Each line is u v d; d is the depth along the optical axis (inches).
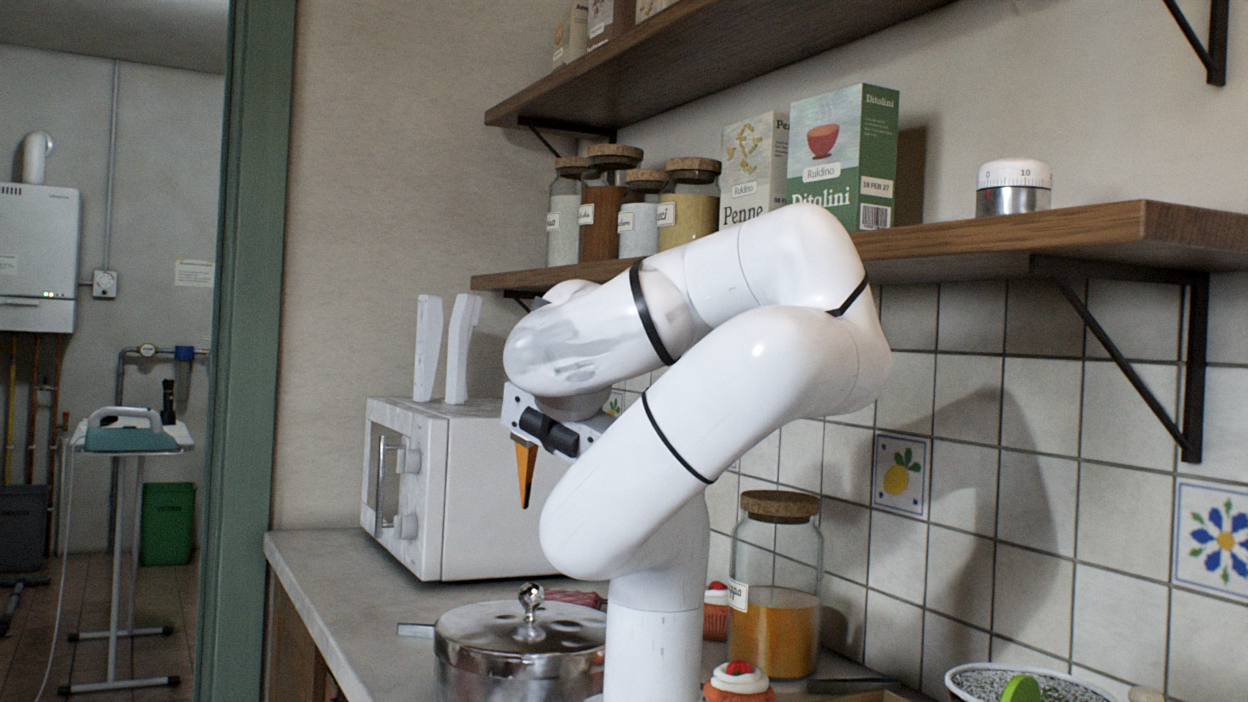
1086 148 40.49
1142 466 37.15
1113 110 39.45
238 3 79.59
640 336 30.34
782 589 51.15
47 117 209.70
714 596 53.49
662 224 58.28
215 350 81.37
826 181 46.37
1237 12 35.16
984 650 43.43
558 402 35.17
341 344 78.92
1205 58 34.97
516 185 84.93
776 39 54.38
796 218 29.29
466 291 83.19
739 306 30.41
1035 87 42.95
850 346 27.07
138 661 148.47
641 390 73.49
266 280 75.88
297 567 65.34
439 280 82.20
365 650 49.26
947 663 45.32
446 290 82.46
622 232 63.01
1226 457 34.35
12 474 207.83
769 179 50.75
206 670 76.77
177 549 207.25
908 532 47.99
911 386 48.29
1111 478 38.29
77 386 212.68
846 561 51.94
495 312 84.28
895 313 49.53
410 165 81.07
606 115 74.95
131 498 217.35
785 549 56.73
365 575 64.09
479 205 83.57
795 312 26.19
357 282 79.39
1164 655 36.05
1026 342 42.21
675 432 26.48
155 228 218.69
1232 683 33.80
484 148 83.69
